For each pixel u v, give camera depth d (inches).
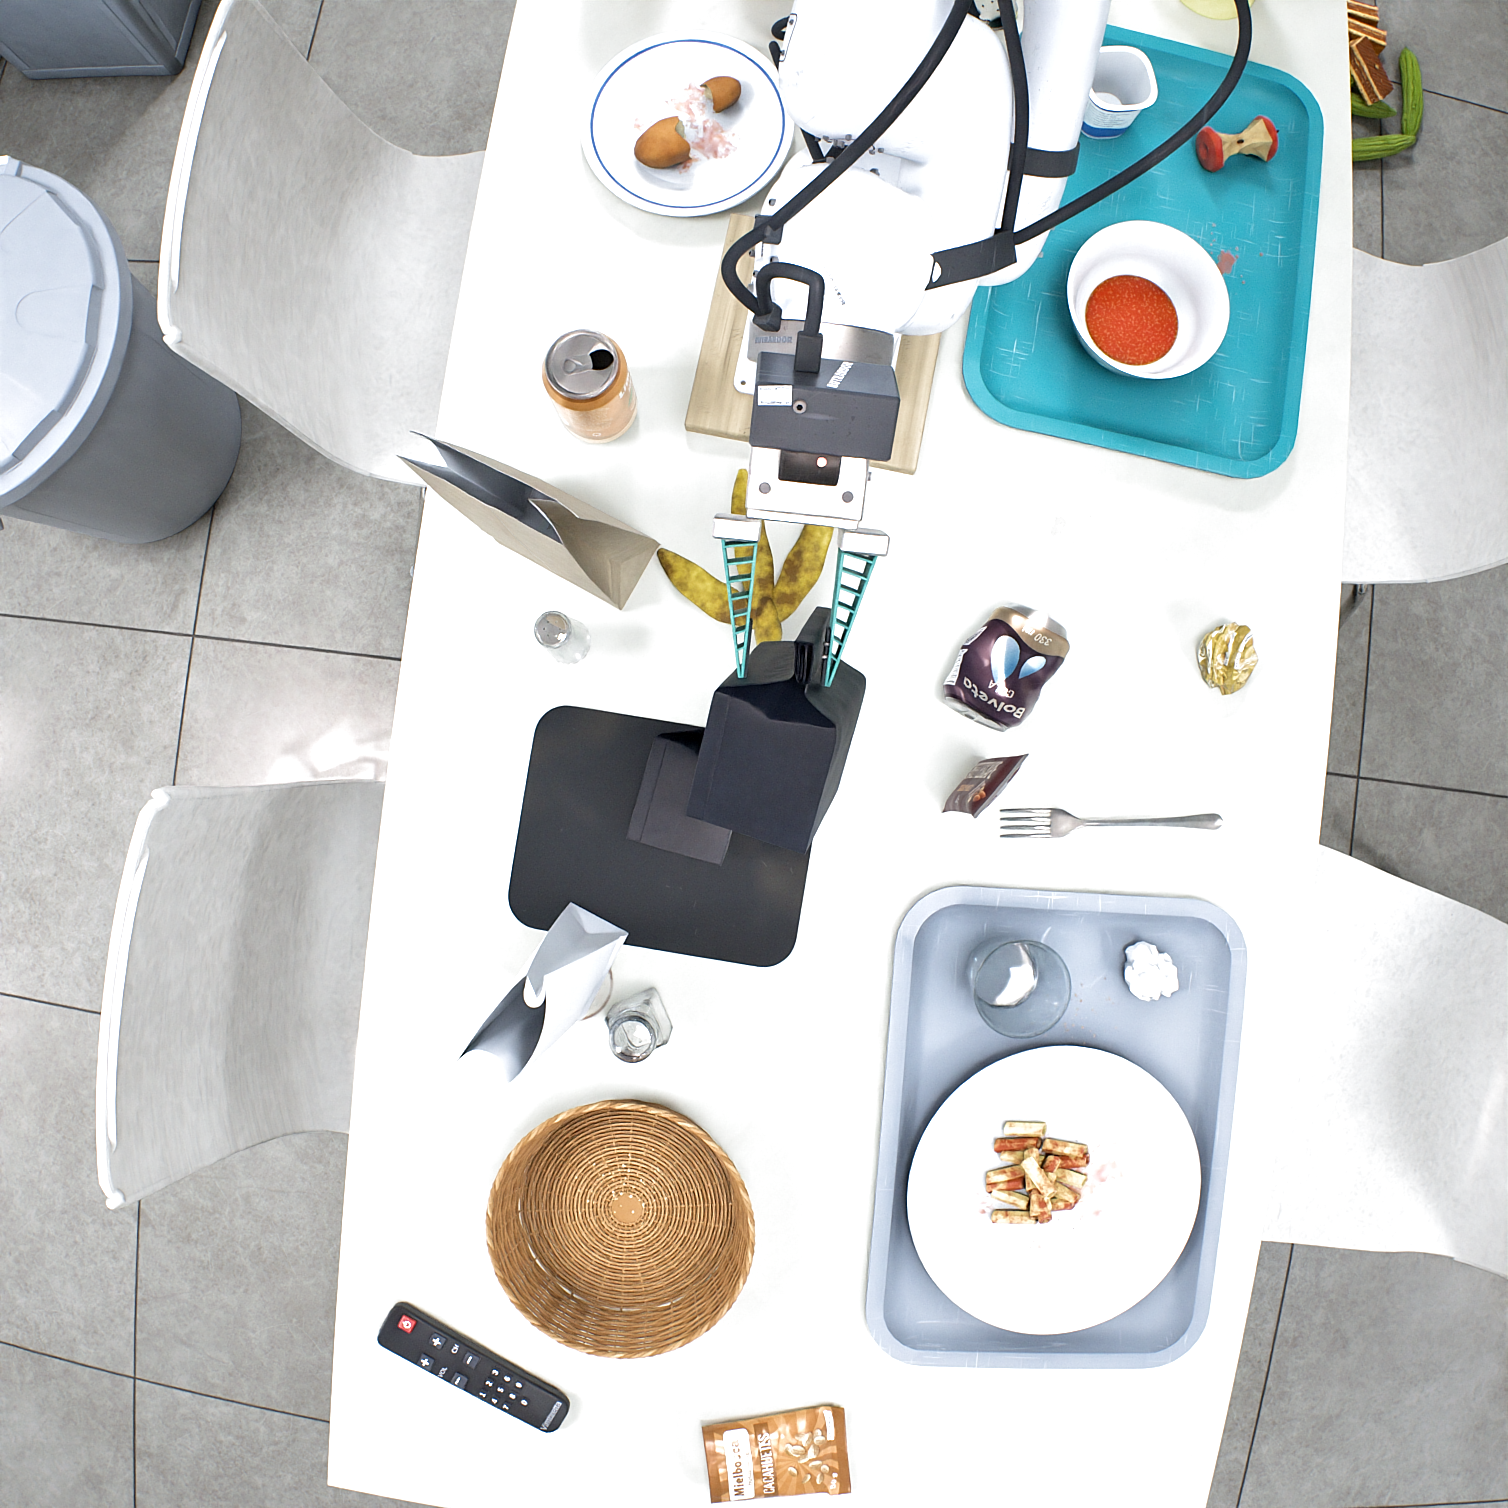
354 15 69.30
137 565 68.04
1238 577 38.57
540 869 38.10
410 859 38.30
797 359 20.85
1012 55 21.88
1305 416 38.76
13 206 47.89
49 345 47.63
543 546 29.63
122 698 67.76
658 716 38.44
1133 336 38.15
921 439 38.10
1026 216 26.86
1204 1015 37.82
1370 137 67.66
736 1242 36.91
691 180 38.87
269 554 68.03
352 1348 37.71
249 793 41.39
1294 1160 49.69
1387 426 52.18
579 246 39.02
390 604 67.91
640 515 38.68
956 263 23.27
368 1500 65.98
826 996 38.11
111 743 67.66
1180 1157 37.00
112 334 48.87
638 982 38.14
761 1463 36.60
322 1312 66.43
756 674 25.96
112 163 69.01
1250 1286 37.71
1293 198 38.60
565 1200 37.79
